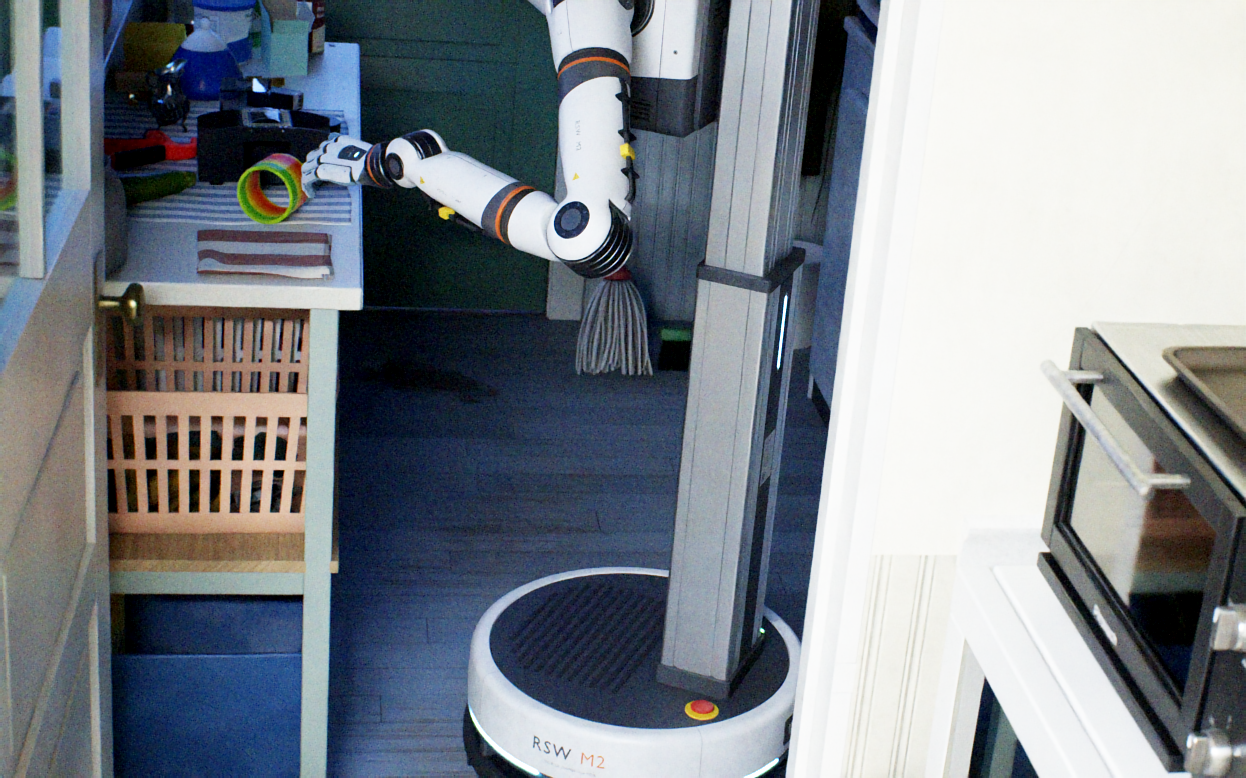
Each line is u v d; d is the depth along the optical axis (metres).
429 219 4.988
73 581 2.426
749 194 2.826
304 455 3.153
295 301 2.703
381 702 3.424
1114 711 1.540
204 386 3.157
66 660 2.320
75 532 2.396
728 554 2.988
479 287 5.067
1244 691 1.323
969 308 1.745
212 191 3.009
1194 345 1.616
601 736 2.942
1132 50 1.690
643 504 4.217
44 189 2.078
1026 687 1.564
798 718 1.927
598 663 3.116
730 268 2.869
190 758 2.998
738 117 2.795
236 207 2.957
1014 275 1.742
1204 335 1.640
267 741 3.013
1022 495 1.822
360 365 4.721
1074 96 1.694
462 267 5.040
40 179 2.059
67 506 2.327
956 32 1.654
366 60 4.810
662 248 5.120
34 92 2.026
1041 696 1.553
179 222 2.876
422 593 3.779
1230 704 1.343
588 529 4.088
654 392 4.758
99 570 2.570
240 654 2.938
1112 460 1.438
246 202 2.909
